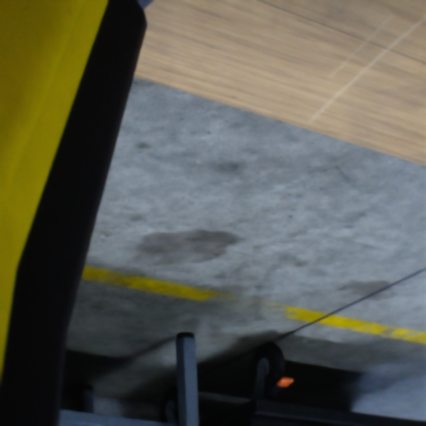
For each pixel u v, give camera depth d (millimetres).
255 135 2140
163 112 2046
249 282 2820
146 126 2089
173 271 2732
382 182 2346
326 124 557
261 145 2177
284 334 3195
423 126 563
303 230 2549
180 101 2014
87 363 3353
